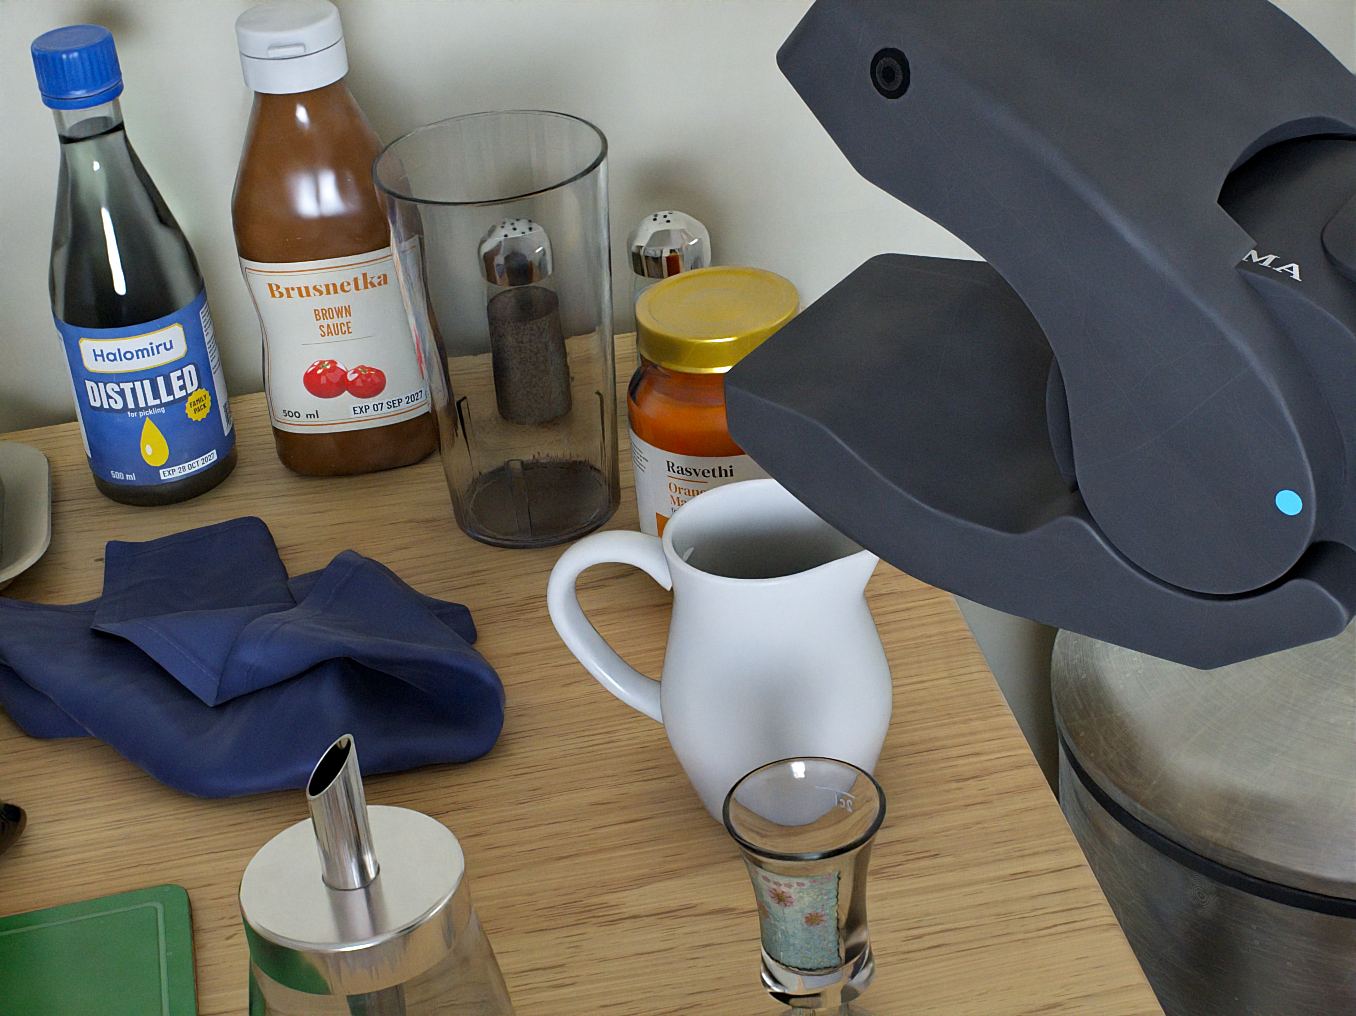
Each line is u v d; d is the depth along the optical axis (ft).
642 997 2.483
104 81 3.151
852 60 1.376
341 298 3.286
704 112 3.688
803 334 1.599
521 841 2.711
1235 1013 3.467
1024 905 2.550
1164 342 1.315
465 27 3.563
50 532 3.274
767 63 3.668
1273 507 1.326
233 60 3.528
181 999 2.512
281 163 3.205
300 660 2.836
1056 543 1.419
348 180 3.222
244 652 2.844
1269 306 1.316
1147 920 3.524
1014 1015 2.415
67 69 3.125
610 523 3.260
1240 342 1.291
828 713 2.571
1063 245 1.323
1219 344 1.297
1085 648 3.680
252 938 2.136
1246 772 3.368
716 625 2.544
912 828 2.671
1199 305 1.293
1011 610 1.461
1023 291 1.351
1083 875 2.581
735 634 2.538
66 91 3.139
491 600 3.128
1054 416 1.432
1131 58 1.386
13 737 2.965
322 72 3.159
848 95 1.385
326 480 3.423
